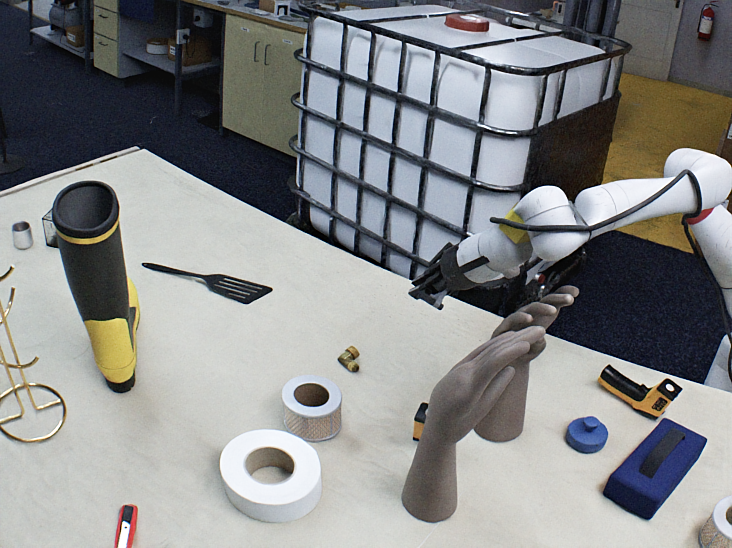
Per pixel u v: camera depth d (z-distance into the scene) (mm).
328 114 2659
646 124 5897
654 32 7653
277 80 3672
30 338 908
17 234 1139
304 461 810
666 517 849
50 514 581
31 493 598
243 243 1453
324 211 2782
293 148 2781
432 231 2443
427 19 2879
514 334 783
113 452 749
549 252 857
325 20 2656
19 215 1274
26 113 3654
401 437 967
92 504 636
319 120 2698
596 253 3404
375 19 2636
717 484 925
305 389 967
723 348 1258
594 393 1155
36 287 1053
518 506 854
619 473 877
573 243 860
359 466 882
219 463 808
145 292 1168
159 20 4727
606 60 2807
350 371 1107
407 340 1234
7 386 772
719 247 1105
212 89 4832
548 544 783
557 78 2401
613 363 1256
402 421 1006
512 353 728
